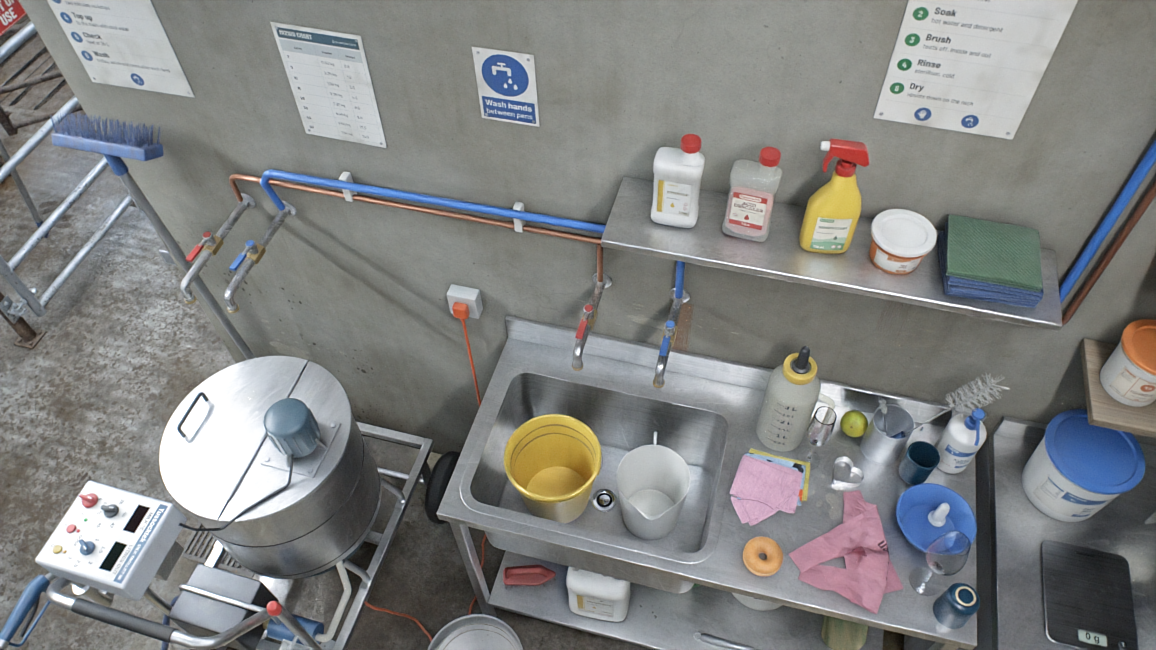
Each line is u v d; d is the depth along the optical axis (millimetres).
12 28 3712
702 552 1994
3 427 3282
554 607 2602
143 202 2209
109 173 4212
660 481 2375
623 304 2166
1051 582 1888
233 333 2733
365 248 2274
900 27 1385
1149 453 2043
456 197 2015
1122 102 1381
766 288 1975
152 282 3744
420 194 1986
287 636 2375
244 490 2135
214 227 2389
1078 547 1938
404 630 2763
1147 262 1620
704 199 1767
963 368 2008
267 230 2159
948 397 2109
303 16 1705
